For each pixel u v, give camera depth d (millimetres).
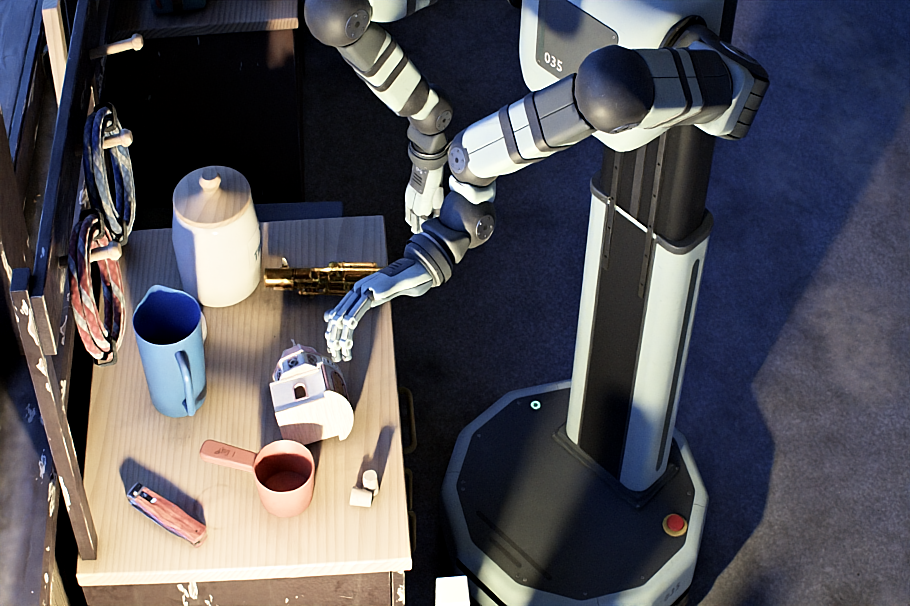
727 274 3443
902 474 3051
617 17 1855
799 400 3189
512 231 3526
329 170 3661
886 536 2943
